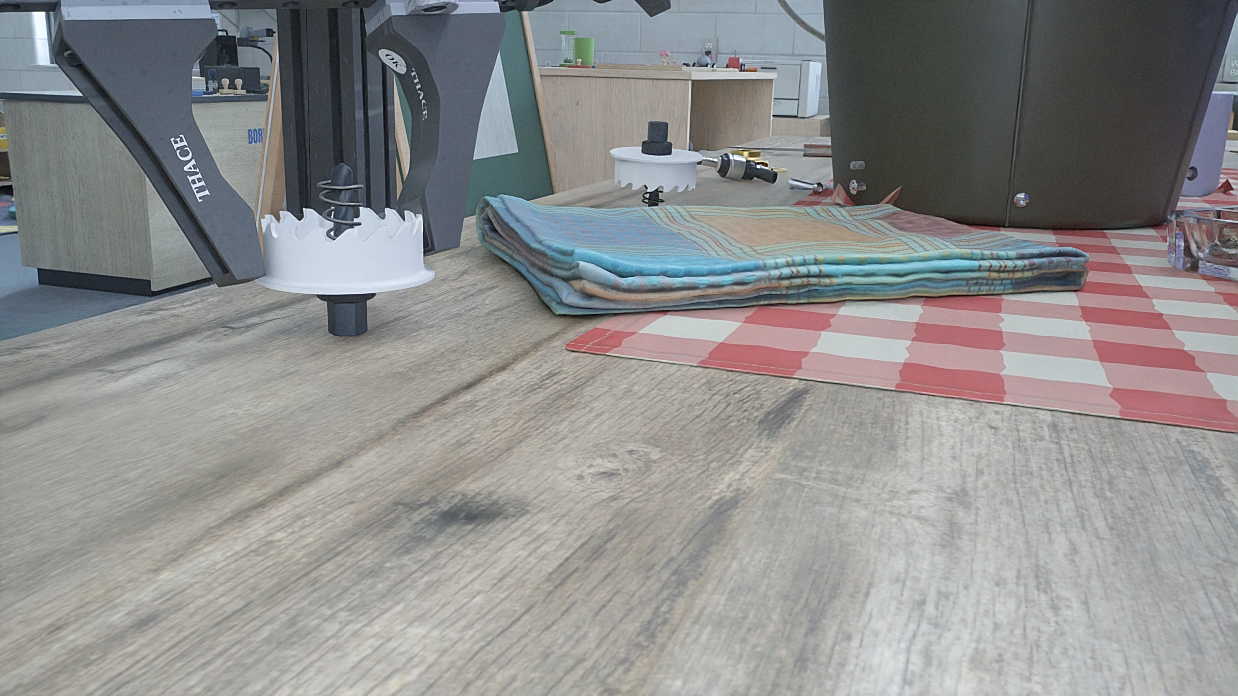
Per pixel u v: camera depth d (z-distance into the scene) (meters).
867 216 0.564
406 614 0.174
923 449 0.256
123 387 0.288
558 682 0.156
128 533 0.200
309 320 0.366
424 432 0.259
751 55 5.344
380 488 0.224
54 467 0.231
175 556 0.192
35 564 0.187
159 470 0.231
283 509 0.213
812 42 5.232
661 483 0.231
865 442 0.260
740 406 0.285
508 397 0.288
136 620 0.170
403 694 0.152
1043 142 0.603
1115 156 0.607
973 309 0.408
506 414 0.274
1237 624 0.178
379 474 0.232
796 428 0.269
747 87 3.407
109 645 0.162
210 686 0.152
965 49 0.601
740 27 5.326
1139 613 0.180
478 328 0.362
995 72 0.597
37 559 0.189
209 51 6.045
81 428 0.255
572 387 0.298
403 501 0.218
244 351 0.326
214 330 0.350
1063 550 0.204
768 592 0.184
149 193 3.948
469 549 0.197
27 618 0.169
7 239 5.219
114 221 4.027
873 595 0.184
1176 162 0.633
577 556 0.196
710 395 0.294
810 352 0.339
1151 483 0.239
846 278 0.404
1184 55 0.597
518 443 0.253
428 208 0.348
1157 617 0.179
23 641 0.163
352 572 0.187
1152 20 0.580
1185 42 0.594
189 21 0.310
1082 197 0.614
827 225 0.533
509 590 0.182
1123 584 0.191
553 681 0.156
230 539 0.199
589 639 0.168
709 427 0.268
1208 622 0.178
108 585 0.181
